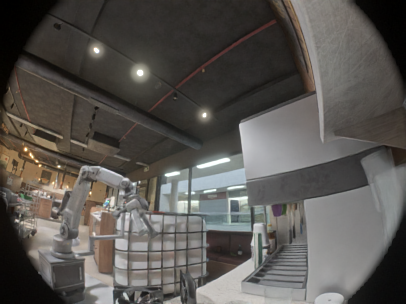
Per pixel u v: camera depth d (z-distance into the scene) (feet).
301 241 2.610
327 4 0.236
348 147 1.039
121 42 4.434
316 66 0.491
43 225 8.448
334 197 1.013
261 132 1.804
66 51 3.839
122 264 3.564
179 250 4.729
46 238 6.058
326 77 0.514
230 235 7.741
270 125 1.743
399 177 0.731
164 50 5.047
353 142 1.011
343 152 1.065
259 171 1.655
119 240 3.927
